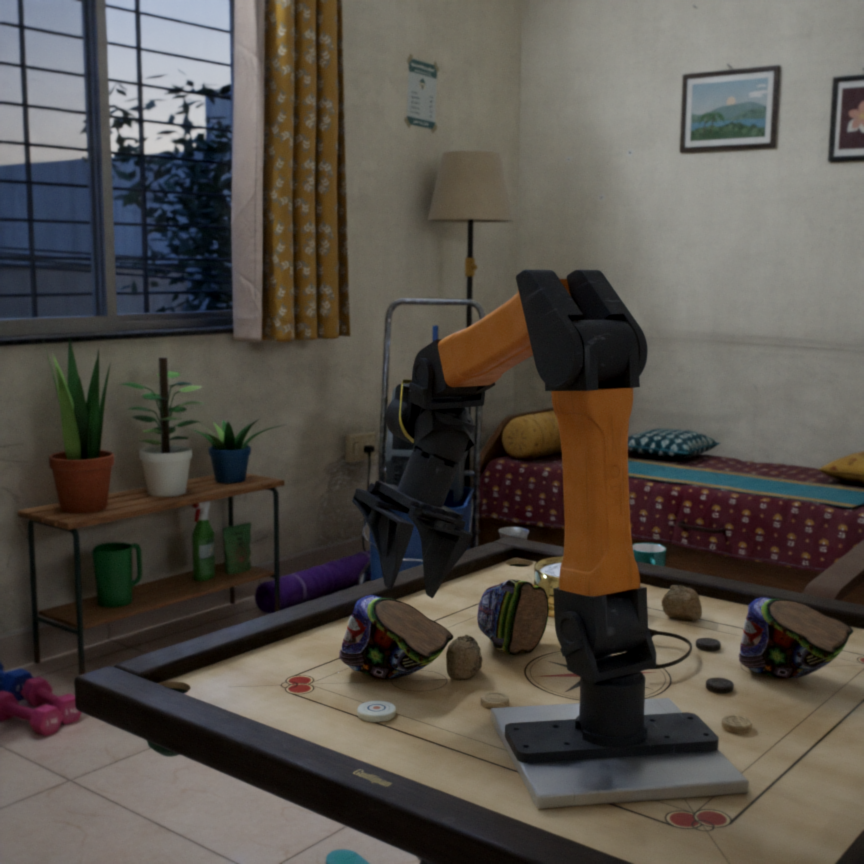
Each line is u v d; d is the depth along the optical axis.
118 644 3.338
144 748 2.634
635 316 4.549
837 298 4.040
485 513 4.102
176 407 3.339
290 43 3.478
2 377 3.025
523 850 0.880
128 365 3.341
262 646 1.391
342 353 4.066
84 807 2.349
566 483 1.085
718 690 1.255
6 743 2.653
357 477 4.202
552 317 1.049
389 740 1.124
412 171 4.264
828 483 3.748
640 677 1.079
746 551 3.489
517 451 4.063
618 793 0.995
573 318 1.062
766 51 4.093
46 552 3.189
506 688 1.264
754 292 4.229
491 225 4.699
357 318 4.109
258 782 1.058
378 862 2.149
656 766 1.042
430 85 4.292
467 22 4.429
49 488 3.175
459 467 3.513
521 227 4.837
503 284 4.813
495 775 1.050
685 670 1.326
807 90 4.019
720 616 1.530
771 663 1.285
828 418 4.112
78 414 3.018
